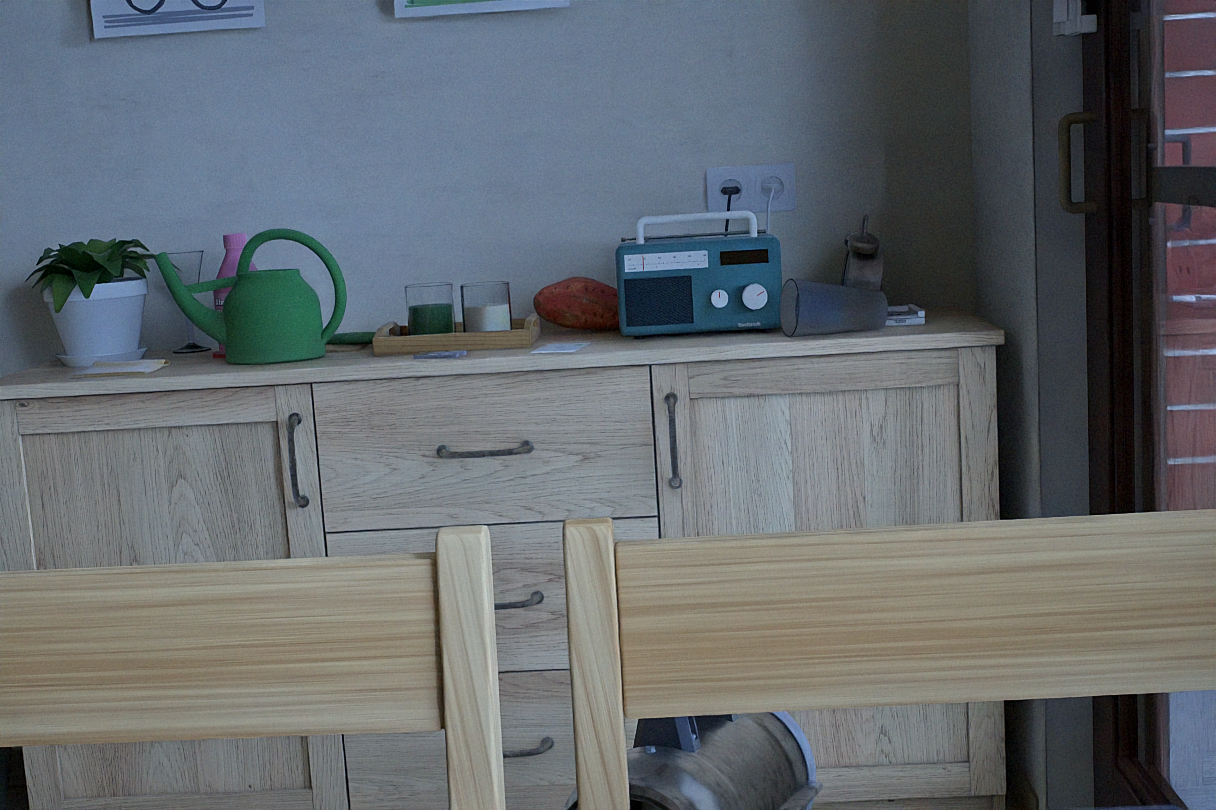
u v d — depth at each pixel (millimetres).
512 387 2400
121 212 2792
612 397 2396
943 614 876
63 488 2461
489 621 877
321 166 2765
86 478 2457
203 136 2766
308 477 2434
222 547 2465
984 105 2586
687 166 2740
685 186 2745
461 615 875
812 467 2408
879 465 2403
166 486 2454
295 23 2730
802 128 2722
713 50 2708
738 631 879
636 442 2405
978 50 2611
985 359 2364
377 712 885
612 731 876
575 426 2405
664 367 2385
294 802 2516
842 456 2403
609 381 2392
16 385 2419
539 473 2418
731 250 2475
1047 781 2397
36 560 2481
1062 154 2135
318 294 2800
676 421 2397
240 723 890
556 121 2737
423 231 2775
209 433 2438
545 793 2497
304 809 2518
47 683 897
